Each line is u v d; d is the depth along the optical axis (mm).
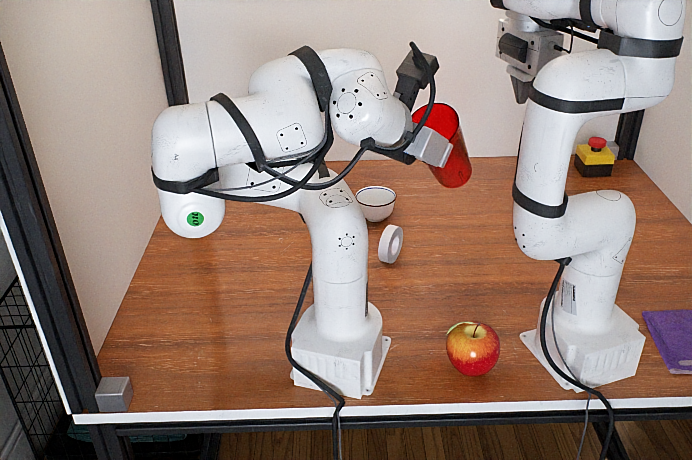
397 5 1427
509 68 1010
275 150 767
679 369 974
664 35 724
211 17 1433
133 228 1226
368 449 1946
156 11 1385
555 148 757
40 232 768
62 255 824
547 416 968
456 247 1279
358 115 771
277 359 1018
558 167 767
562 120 739
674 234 1303
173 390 966
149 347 1048
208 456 1680
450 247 1280
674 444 1939
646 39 727
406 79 864
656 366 989
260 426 965
